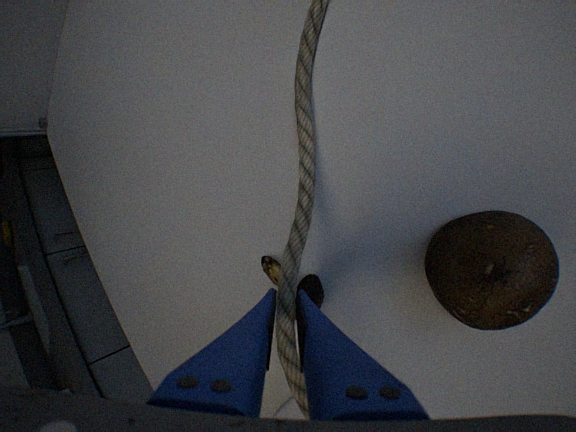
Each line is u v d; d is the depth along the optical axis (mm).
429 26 152
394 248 187
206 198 293
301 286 201
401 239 183
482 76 142
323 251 220
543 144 131
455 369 174
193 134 290
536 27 122
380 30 168
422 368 187
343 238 208
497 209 149
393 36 165
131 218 405
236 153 257
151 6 305
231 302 297
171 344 398
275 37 214
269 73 222
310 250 227
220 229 287
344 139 195
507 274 114
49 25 485
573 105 120
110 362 775
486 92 142
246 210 261
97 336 797
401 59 165
